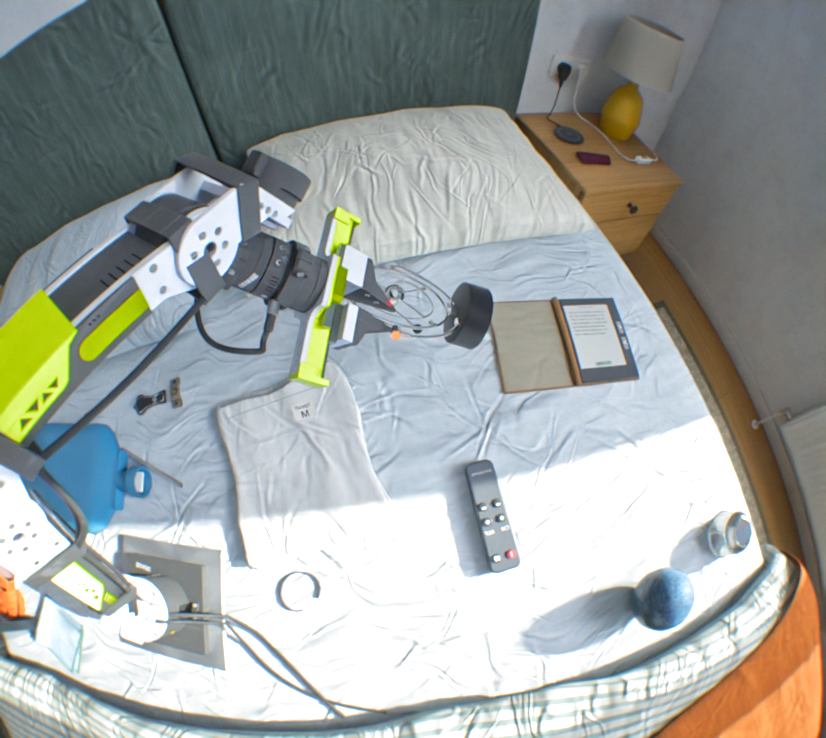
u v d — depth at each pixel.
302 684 0.404
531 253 0.695
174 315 0.553
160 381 0.587
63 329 0.156
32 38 0.274
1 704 0.218
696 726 0.280
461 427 0.562
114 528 0.483
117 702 0.350
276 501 0.498
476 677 0.412
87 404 0.568
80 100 0.456
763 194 0.845
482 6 0.584
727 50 0.670
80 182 0.619
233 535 0.491
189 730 0.305
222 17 0.462
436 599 0.462
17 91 0.340
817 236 0.688
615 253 0.711
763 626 0.320
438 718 0.352
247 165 0.260
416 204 0.594
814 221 0.680
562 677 0.405
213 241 0.229
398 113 0.712
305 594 0.461
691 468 0.527
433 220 0.600
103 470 0.477
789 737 0.202
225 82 0.598
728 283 1.152
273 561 0.464
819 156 0.561
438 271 0.673
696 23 0.659
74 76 0.403
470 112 0.727
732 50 0.652
